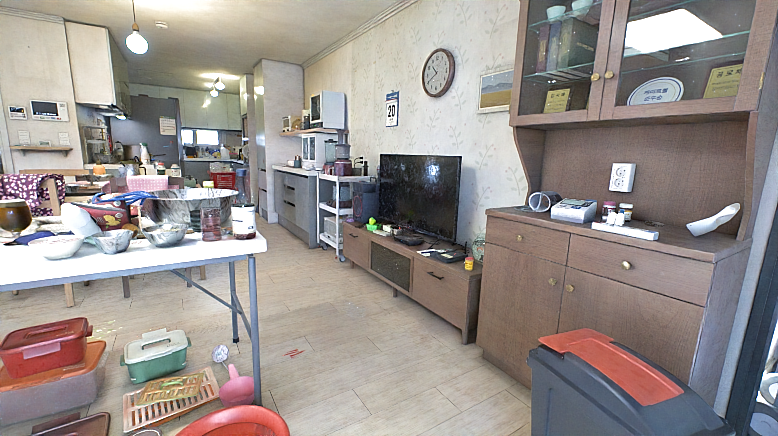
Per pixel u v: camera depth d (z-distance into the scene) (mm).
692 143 1267
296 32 3499
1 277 886
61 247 959
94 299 2356
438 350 1860
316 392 1508
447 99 2387
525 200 1793
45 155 3387
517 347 1557
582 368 922
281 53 4269
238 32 3549
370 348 1860
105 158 3688
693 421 805
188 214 1358
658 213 1373
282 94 4734
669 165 1331
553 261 1376
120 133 5042
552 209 1418
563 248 1335
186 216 1359
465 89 2235
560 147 1700
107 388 1495
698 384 1092
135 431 1235
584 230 1246
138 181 2264
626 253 1147
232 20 3224
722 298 1068
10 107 3188
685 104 1060
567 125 1494
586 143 1592
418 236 2555
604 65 1248
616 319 1189
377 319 2188
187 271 2586
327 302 2415
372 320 2173
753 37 928
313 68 4515
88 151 3825
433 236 2592
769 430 1281
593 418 888
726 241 1095
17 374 1278
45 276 932
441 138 2469
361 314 2250
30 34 3193
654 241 1068
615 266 1179
